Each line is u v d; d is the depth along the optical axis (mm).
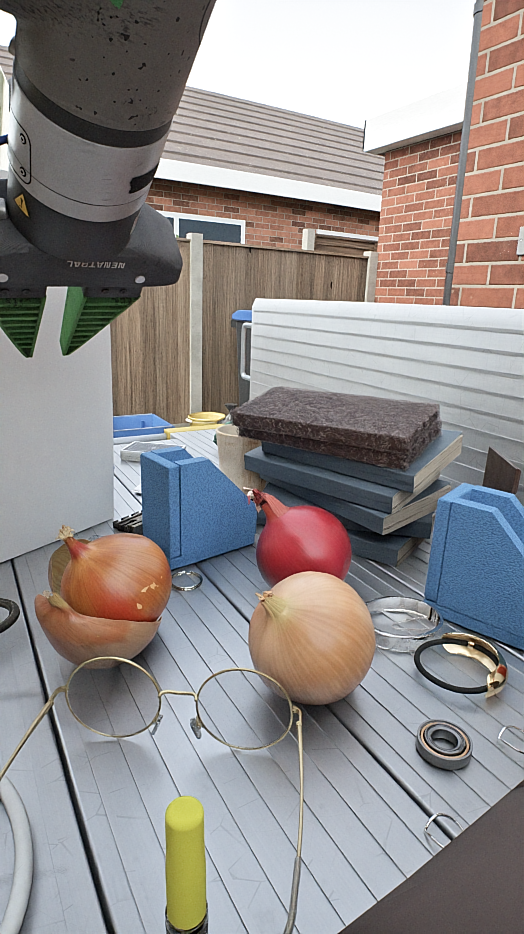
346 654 297
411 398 667
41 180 216
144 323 3905
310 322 834
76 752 288
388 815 259
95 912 210
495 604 394
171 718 316
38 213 232
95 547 361
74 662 337
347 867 233
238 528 526
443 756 286
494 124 1702
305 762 289
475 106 1753
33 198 227
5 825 244
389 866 234
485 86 1711
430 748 292
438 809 263
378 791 271
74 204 223
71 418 516
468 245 1849
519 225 1674
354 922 149
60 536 346
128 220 249
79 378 515
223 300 4165
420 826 253
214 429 1017
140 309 3861
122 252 274
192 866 128
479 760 291
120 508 627
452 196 3990
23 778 270
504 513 418
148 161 218
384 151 4524
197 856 128
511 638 391
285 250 4313
